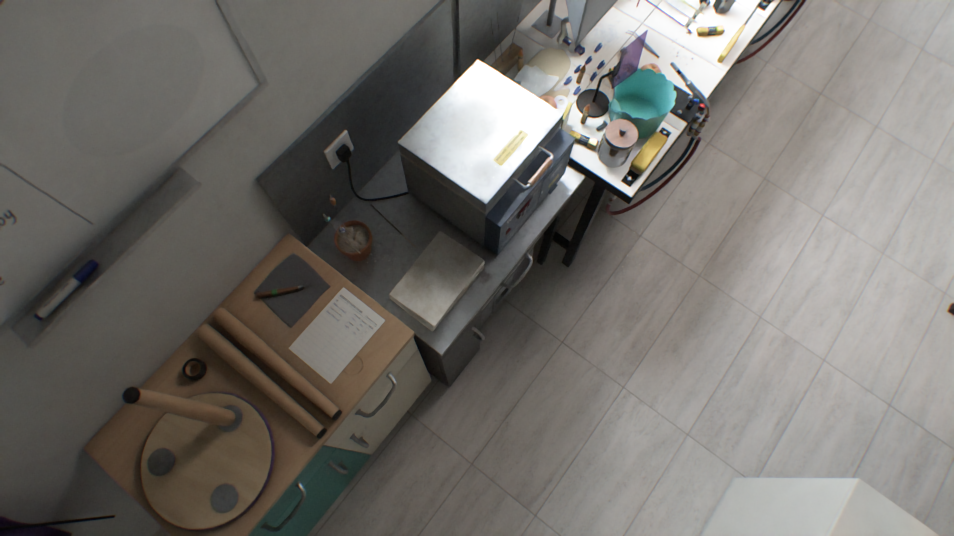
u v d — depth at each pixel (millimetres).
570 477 2200
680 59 1914
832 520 1453
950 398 2313
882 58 2895
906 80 2851
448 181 1445
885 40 2935
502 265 1659
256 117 1181
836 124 2755
